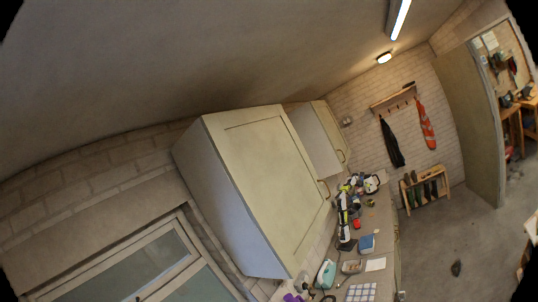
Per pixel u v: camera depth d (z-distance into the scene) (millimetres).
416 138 2068
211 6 306
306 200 887
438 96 1685
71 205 354
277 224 668
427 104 1832
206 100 834
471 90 919
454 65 1037
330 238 1541
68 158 388
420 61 1689
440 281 844
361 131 2531
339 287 937
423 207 2040
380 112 2273
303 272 1057
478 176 1167
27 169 215
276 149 857
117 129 552
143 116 608
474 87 846
